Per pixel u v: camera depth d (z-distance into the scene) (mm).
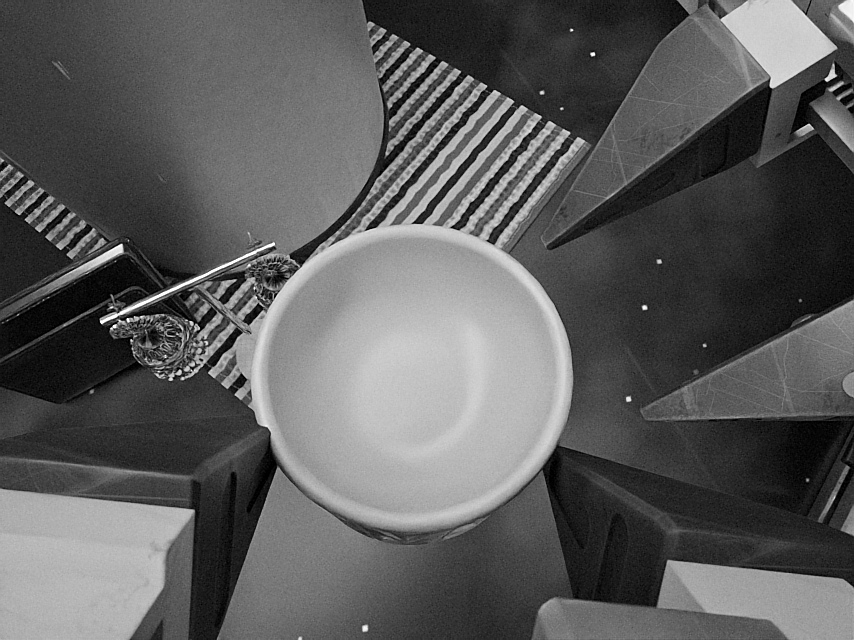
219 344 397
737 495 344
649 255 397
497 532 348
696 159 139
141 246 374
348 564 348
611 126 142
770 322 376
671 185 147
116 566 58
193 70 245
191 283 255
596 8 470
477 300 129
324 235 412
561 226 149
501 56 461
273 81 278
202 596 72
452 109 445
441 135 438
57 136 258
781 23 126
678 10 463
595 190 144
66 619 52
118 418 388
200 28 232
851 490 312
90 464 65
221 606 86
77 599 55
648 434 359
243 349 368
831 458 347
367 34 367
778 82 124
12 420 393
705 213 404
